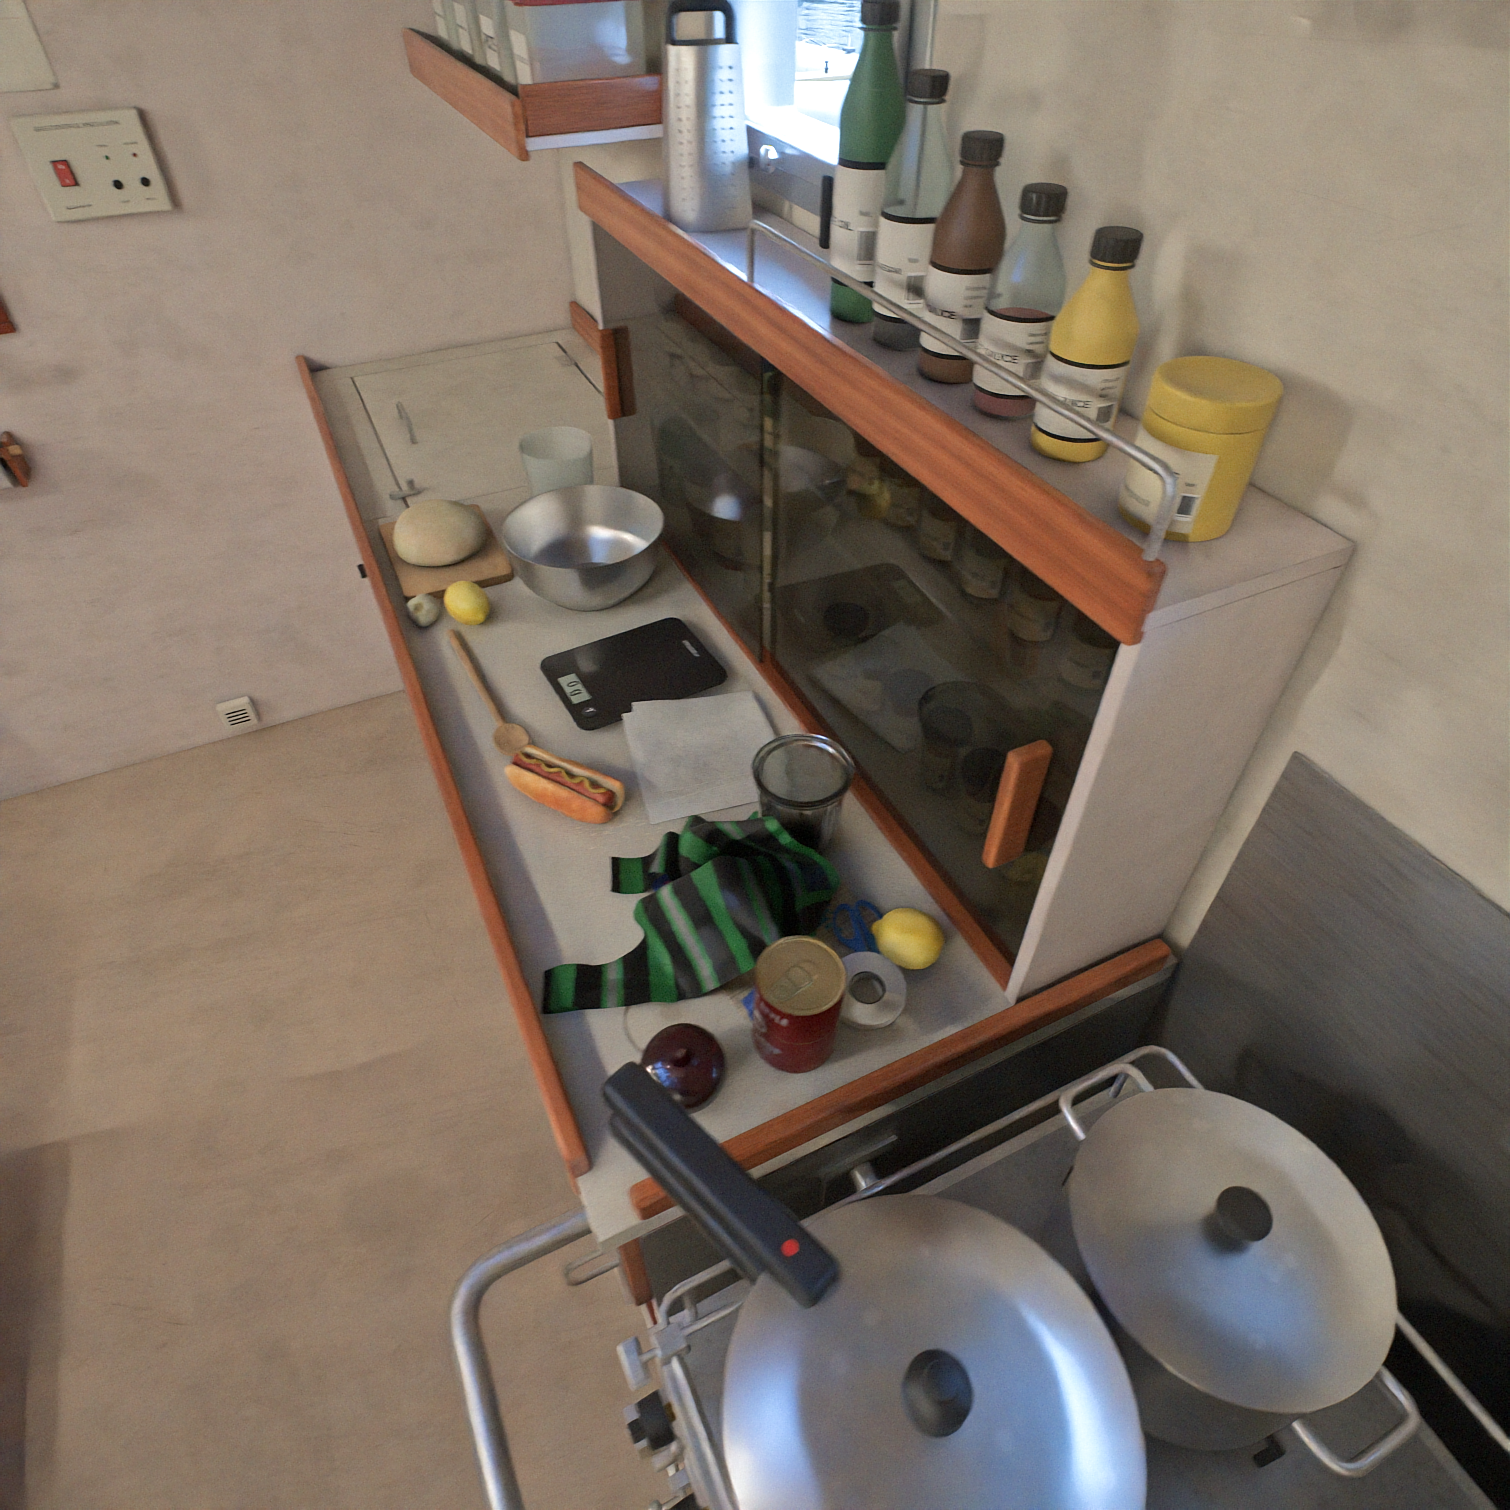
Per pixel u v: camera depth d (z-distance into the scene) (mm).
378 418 1911
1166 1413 630
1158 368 643
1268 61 629
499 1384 1481
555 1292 1575
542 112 1301
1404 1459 690
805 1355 552
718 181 1179
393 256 2016
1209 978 946
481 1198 1685
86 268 1807
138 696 2376
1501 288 549
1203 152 690
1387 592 666
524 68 1353
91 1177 1713
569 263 2178
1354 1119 831
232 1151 1747
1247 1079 940
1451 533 615
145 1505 1375
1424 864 696
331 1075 1854
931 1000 948
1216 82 666
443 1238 1637
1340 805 746
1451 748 658
